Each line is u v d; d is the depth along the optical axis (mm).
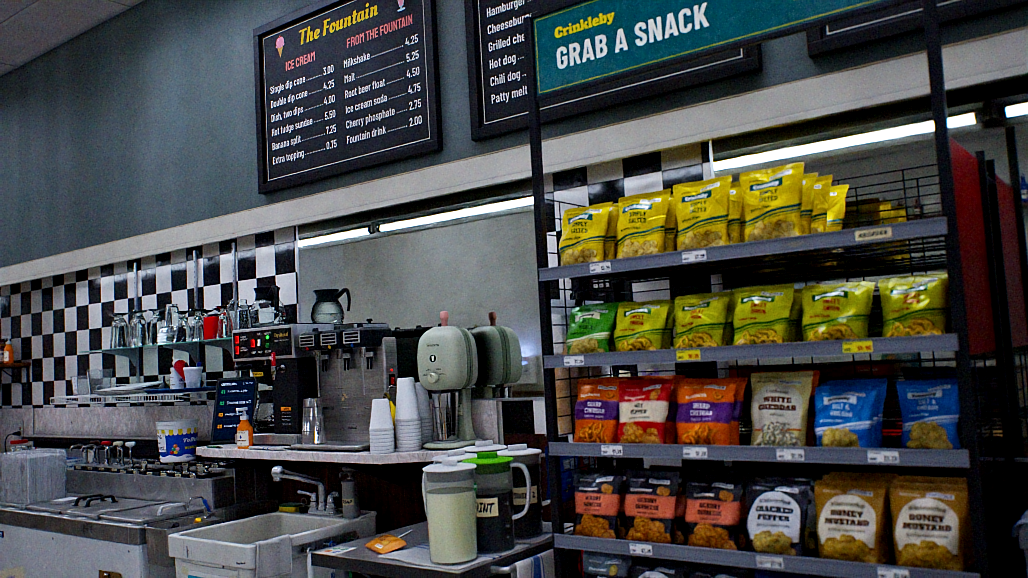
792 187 2030
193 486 3819
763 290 2112
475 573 2360
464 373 3110
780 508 2026
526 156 2812
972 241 2032
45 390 5300
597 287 2910
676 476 2231
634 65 2265
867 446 1923
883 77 2156
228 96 3796
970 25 2042
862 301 1947
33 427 5382
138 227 4206
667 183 2809
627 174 2899
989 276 2173
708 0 2144
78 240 4554
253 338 3647
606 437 2326
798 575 2034
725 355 2070
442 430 3100
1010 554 2202
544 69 2438
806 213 2092
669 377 2681
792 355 1973
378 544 2627
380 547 2599
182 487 3869
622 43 2288
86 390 5003
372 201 3235
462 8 2995
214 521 3660
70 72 4658
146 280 4654
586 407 2385
